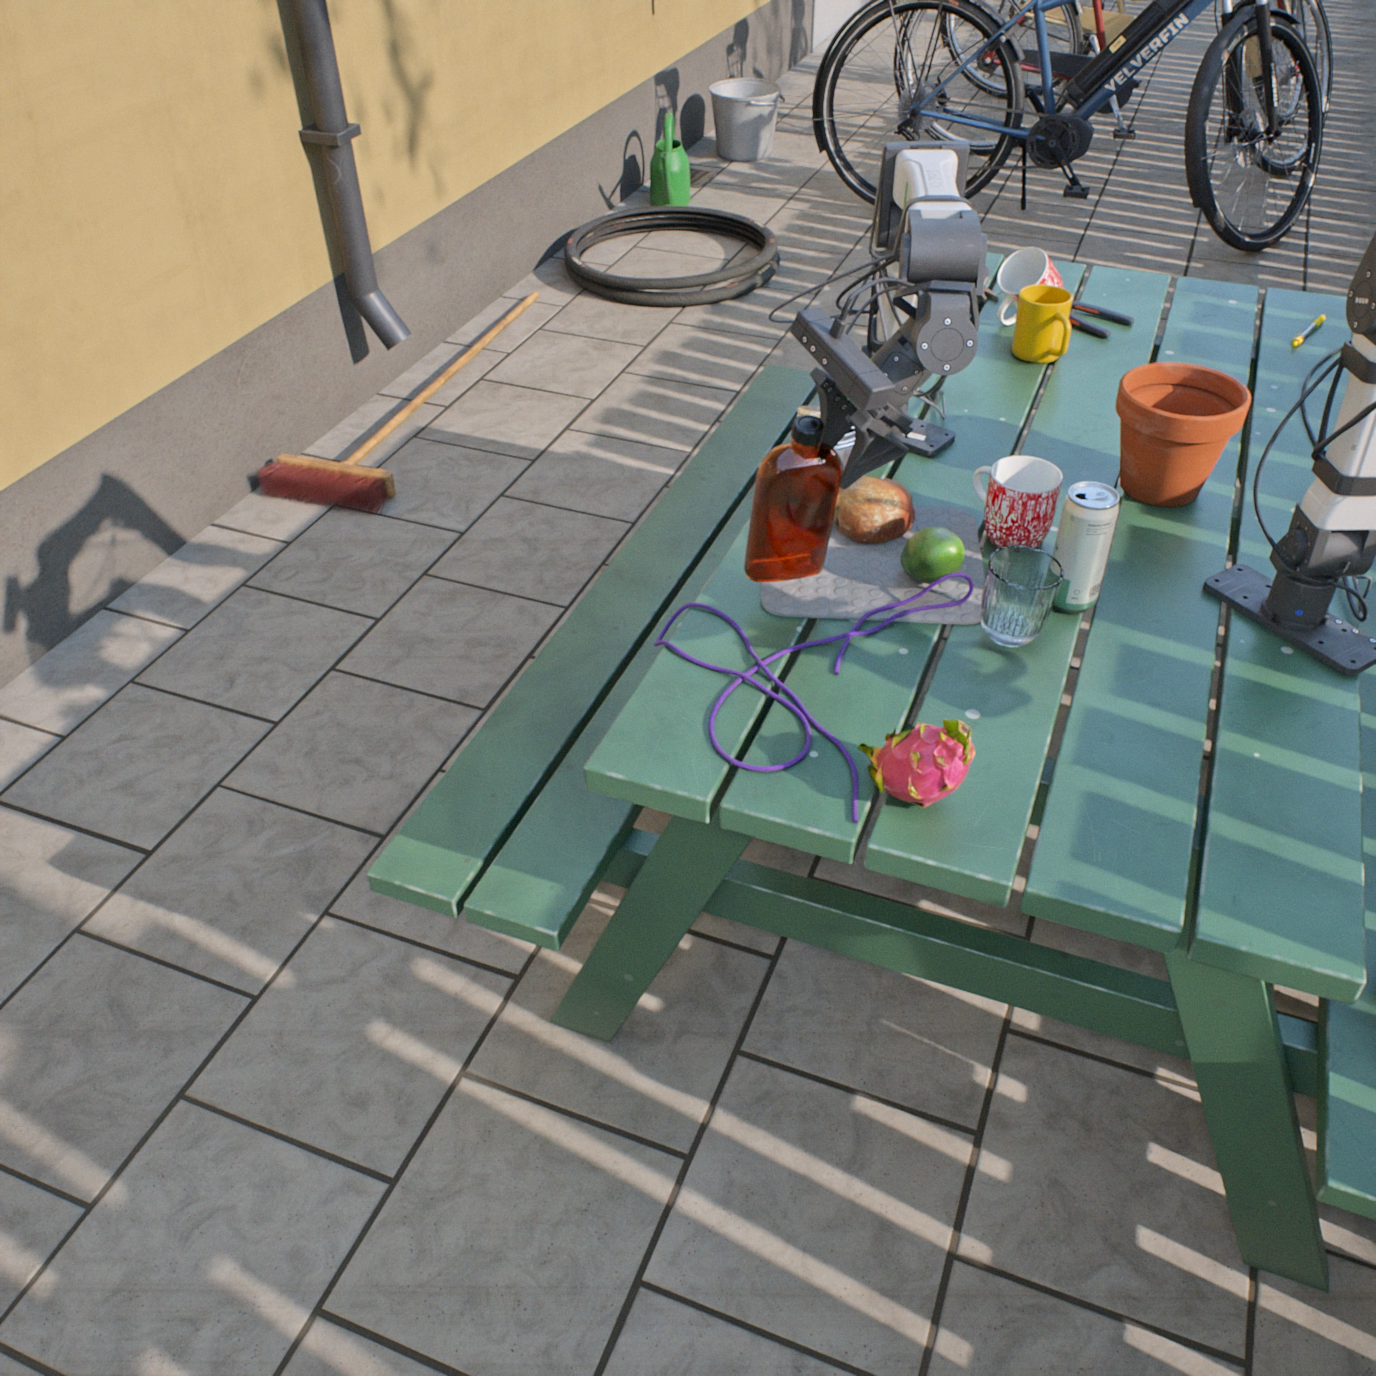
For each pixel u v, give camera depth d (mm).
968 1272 1556
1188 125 3814
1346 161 4841
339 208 3003
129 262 2530
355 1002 1883
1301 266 4041
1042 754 1237
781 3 5718
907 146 1348
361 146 3135
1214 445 1516
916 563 1408
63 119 2309
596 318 3811
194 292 2717
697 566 2012
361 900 2038
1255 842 1142
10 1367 1487
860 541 1521
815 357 1190
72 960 1953
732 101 4788
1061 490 1623
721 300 3871
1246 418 2095
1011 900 2016
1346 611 1411
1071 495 1344
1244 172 4762
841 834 1158
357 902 2035
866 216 4457
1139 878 1111
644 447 3186
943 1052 1801
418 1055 1810
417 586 2724
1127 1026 1429
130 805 2217
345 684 2468
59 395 2444
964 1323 1508
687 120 5016
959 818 1172
